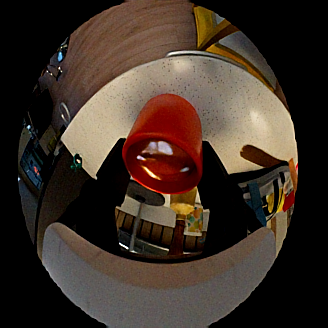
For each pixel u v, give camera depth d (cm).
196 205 22.8
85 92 70.0
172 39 28.7
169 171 7.4
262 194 8.3
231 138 7.6
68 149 24.1
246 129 5.8
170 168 7.0
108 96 7.8
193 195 12.3
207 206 5.4
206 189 5.3
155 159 6.7
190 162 5.7
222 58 5.1
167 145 5.4
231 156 9.2
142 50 39.4
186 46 30.9
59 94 57.1
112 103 8.5
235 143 7.7
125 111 9.2
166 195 25.1
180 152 5.5
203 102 6.3
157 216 33.7
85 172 36.0
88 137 14.6
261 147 5.6
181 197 12.1
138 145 5.9
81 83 58.0
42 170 50.0
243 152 7.5
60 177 20.9
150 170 7.9
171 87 6.3
